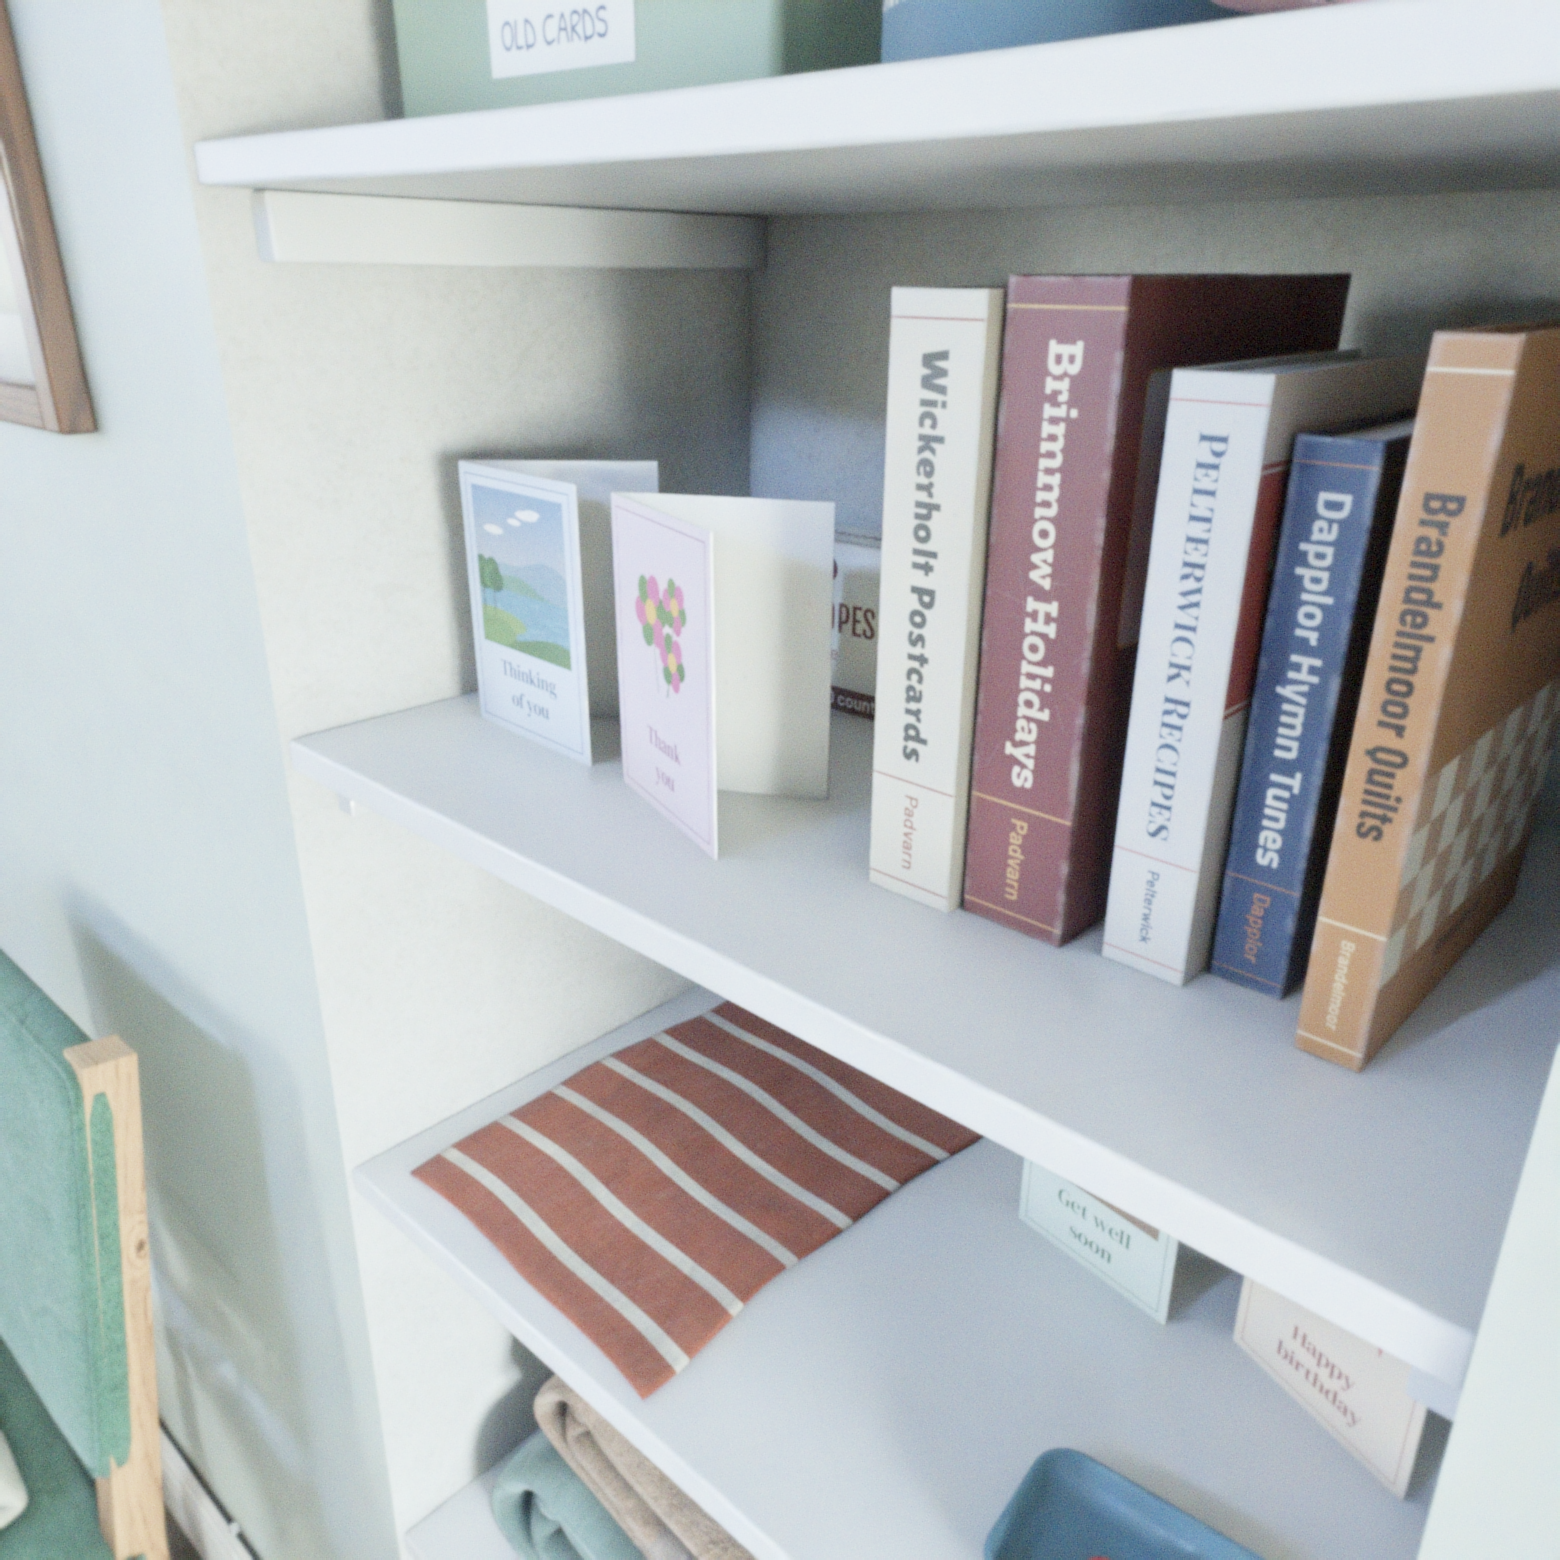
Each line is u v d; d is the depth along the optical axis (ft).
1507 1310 1.080
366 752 2.427
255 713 2.523
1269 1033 1.560
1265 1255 1.246
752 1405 2.298
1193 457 1.447
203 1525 4.704
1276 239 2.220
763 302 3.051
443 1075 3.016
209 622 2.553
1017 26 1.271
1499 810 1.663
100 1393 3.056
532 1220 2.718
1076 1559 2.020
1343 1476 2.184
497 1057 3.129
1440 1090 1.457
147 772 3.050
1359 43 0.910
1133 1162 1.334
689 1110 3.080
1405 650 1.316
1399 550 1.294
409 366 2.470
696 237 2.832
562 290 2.680
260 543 2.346
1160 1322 2.487
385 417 2.461
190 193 2.111
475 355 2.569
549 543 2.269
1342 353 1.764
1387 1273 1.192
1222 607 1.473
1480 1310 1.153
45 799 3.707
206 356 2.237
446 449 2.577
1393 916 1.404
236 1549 4.517
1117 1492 2.093
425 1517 3.383
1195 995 1.640
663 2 1.741
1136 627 1.659
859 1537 2.066
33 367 2.602
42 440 2.903
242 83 2.123
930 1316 2.494
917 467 1.654
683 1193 2.802
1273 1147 1.359
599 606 2.540
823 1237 2.677
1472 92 0.875
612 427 2.872
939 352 1.583
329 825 2.609
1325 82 0.931
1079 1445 2.230
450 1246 2.661
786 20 1.645
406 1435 3.250
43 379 2.583
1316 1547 2.064
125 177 2.255
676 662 1.992
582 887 1.913
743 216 2.919
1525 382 1.214
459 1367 3.327
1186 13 1.269
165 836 3.089
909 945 1.753
